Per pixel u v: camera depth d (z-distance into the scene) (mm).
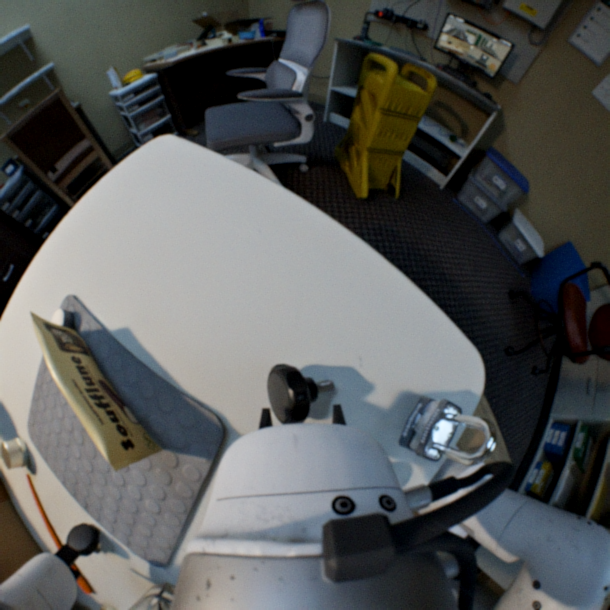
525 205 965
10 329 129
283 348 157
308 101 1527
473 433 274
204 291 164
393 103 569
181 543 103
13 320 133
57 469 96
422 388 155
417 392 154
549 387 905
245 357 154
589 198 451
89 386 97
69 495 92
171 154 213
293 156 1044
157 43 550
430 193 1216
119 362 139
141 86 768
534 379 915
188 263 170
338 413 101
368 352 160
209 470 129
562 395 720
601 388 428
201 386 146
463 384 157
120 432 92
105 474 109
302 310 165
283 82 587
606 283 583
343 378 154
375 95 577
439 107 907
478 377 159
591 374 542
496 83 459
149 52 581
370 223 1083
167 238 175
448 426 114
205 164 205
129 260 168
